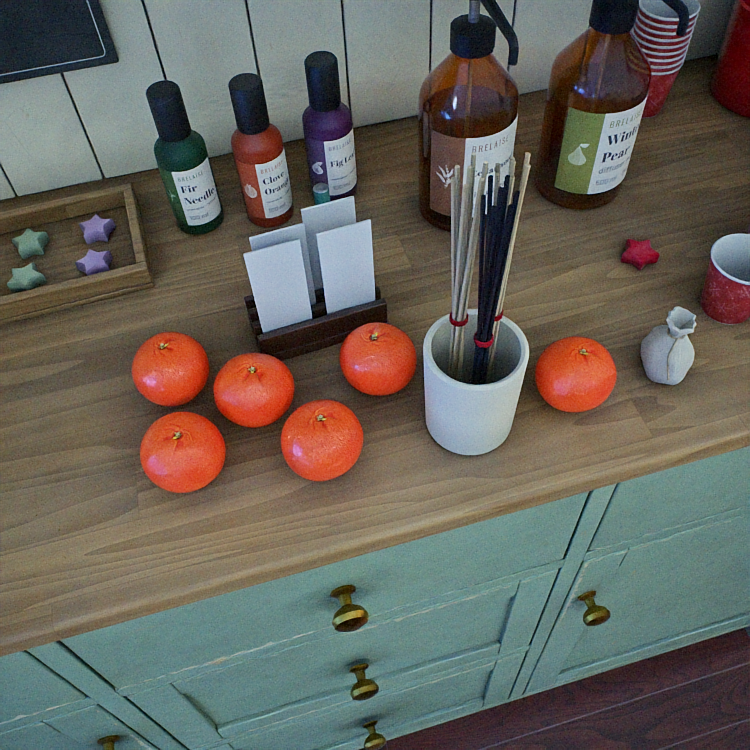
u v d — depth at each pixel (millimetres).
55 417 604
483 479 554
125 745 809
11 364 639
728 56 779
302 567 532
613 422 580
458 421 528
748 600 1121
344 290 604
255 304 631
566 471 556
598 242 698
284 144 807
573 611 883
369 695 797
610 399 593
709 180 744
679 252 686
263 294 576
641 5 746
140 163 780
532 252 694
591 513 658
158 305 673
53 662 590
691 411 583
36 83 688
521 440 573
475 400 502
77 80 696
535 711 1256
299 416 535
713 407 584
